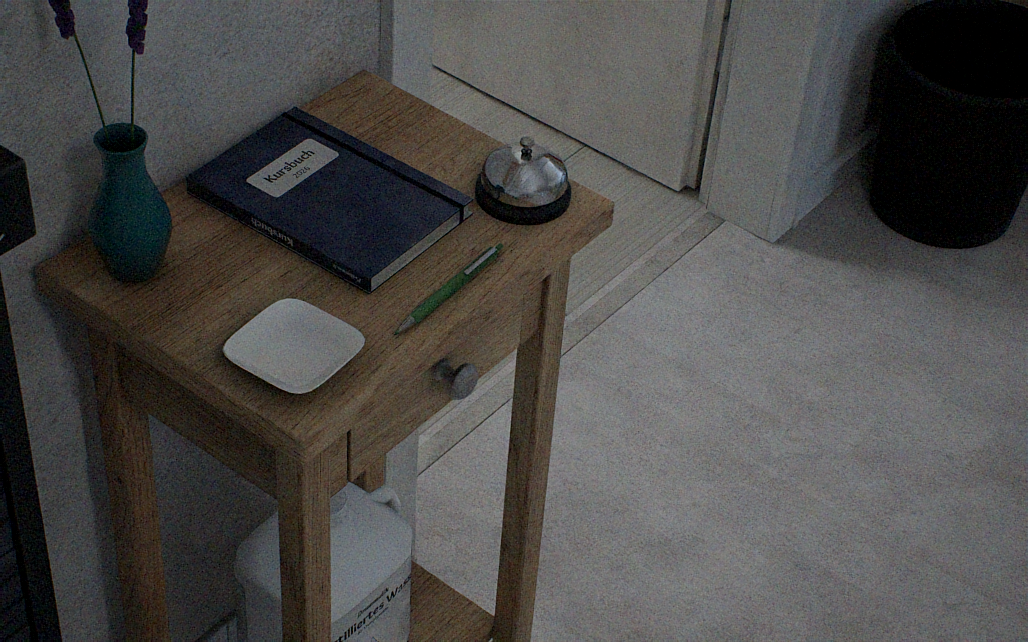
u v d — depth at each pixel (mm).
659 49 2799
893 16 2845
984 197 2793
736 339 2686
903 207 2850
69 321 1601
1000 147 2719
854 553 2392
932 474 2506
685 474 2479
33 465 1524
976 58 2905
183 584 1959
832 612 2317
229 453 1526
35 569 1595
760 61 2685
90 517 1765
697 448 2517
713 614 2303
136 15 1332
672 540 2390
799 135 2727
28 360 1582
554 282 1648
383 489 1855
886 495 2472
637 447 2512
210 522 1943
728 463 2499
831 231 2886
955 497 2477
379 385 1429
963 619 2322
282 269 1521
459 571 2331
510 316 1624
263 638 1818
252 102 1660
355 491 1843
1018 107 2667
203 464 1878
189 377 1436
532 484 1825
